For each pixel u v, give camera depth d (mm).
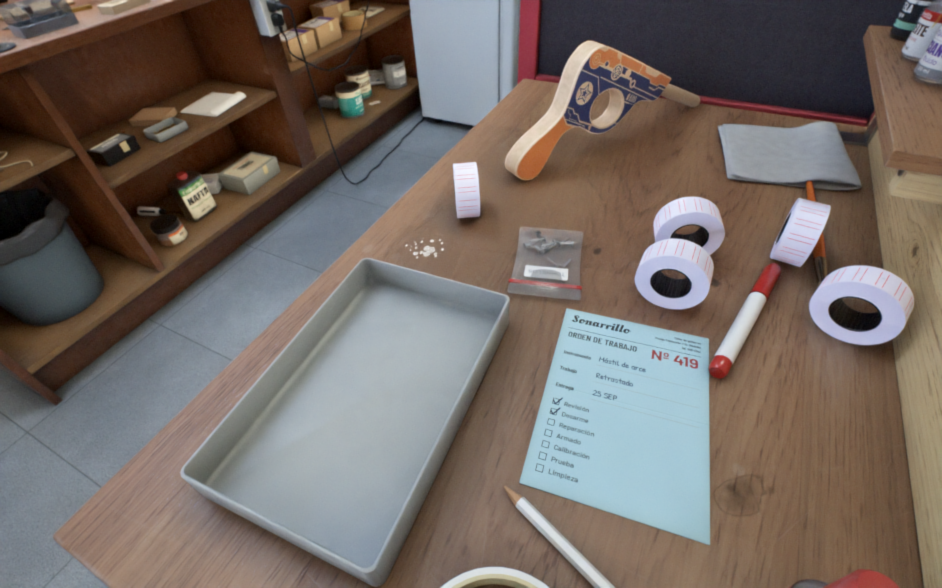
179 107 1526
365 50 2377
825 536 251
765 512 261
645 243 426
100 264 1438
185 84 1631
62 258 1206
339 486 280
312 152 1799
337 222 1760
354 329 367
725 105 640
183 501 283
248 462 294
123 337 1408
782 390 314
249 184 1653
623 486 274
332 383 333
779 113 617
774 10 558
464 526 264
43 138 1153
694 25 605
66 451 1153
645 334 352
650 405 310
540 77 735
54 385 1277
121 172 1244
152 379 1293
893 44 412
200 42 1595
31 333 1248
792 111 609
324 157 1865
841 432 291
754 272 393
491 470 286
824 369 323
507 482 281
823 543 249
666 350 341
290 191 1826
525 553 253
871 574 172
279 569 254
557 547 251
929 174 311
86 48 1351
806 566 242
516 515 267
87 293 1294
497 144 569
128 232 1301
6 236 1269
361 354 349
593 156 537
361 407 318
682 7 599
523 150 483
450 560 253
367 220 1759
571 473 281
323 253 1636
